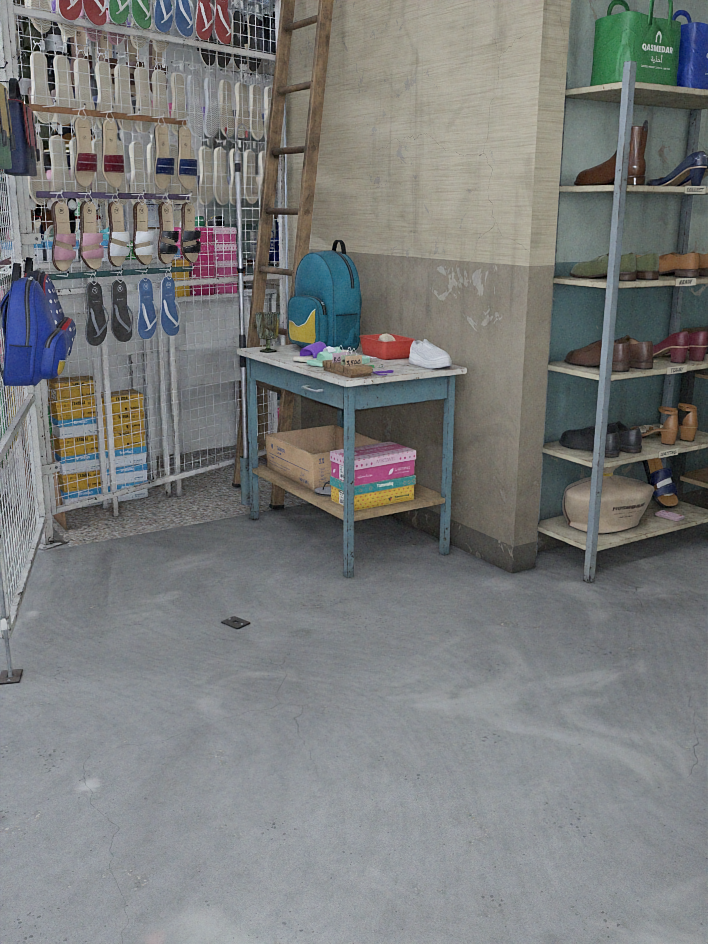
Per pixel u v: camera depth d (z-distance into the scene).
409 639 3.001
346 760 2.341
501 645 2.964
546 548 3.795
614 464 3.384
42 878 1.923
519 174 3.209
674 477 4.086
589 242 3.526
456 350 3.639
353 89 3.978
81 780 2.252
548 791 2.222
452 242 3.565
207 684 2.709
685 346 3.498
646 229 3.675
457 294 3.585
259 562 3.642
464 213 3.482
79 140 3.560
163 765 2.315
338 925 1.803
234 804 2.166
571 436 3.549
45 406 3.689
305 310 3.815
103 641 2.972
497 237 3.348
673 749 2.399
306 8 4.200
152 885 1.905
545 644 2.973
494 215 3.345
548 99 3.108
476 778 2.271
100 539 3.881
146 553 3.728
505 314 3.370
